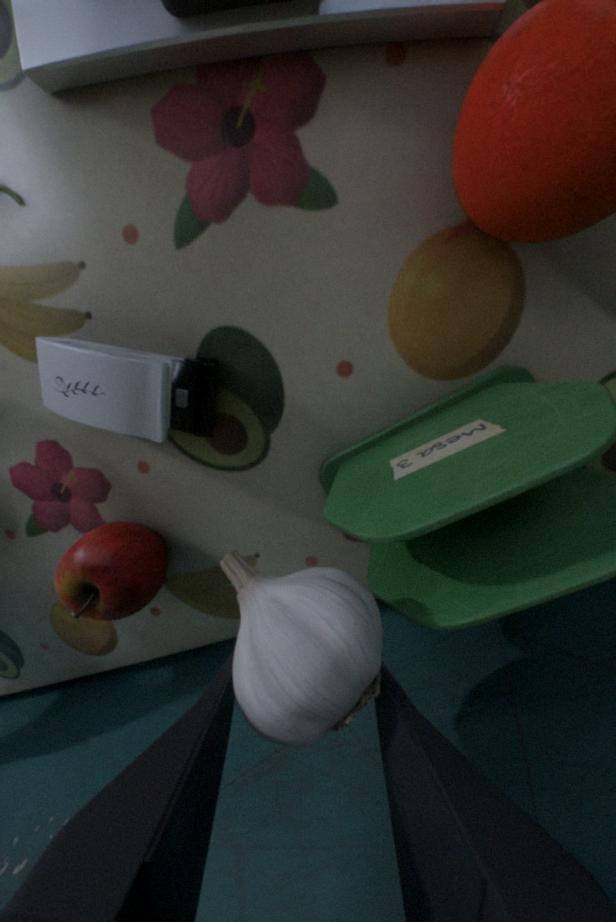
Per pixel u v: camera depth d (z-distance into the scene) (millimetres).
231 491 215
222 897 138
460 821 60
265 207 153
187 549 238
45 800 223
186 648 282
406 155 139
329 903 123
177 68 135
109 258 168
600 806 114
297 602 102
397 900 116
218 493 217
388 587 150
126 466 217
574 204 97
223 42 122
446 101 130
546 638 179
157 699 270
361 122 136
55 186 157
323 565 231
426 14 111
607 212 101
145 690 287
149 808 61
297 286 165
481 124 96
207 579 248
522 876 50
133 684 301
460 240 149
